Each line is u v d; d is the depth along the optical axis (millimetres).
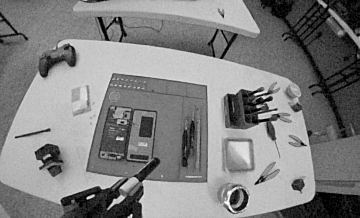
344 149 528
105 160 321
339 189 385
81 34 1232
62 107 349
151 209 297
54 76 381
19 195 579
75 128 336
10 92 827
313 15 1467
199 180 347
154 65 473
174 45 1380
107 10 574
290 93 522
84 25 1295
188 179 343
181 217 301
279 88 547
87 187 285
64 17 1306
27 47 1039
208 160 376
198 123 407
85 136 334
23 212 544
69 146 313
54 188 261
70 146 314
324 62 1719
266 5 2400
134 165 332
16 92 844
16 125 290
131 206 152
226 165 363
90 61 431
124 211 155
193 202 322
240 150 404
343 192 369
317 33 1770
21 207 552
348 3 1048
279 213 844
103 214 122
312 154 729
